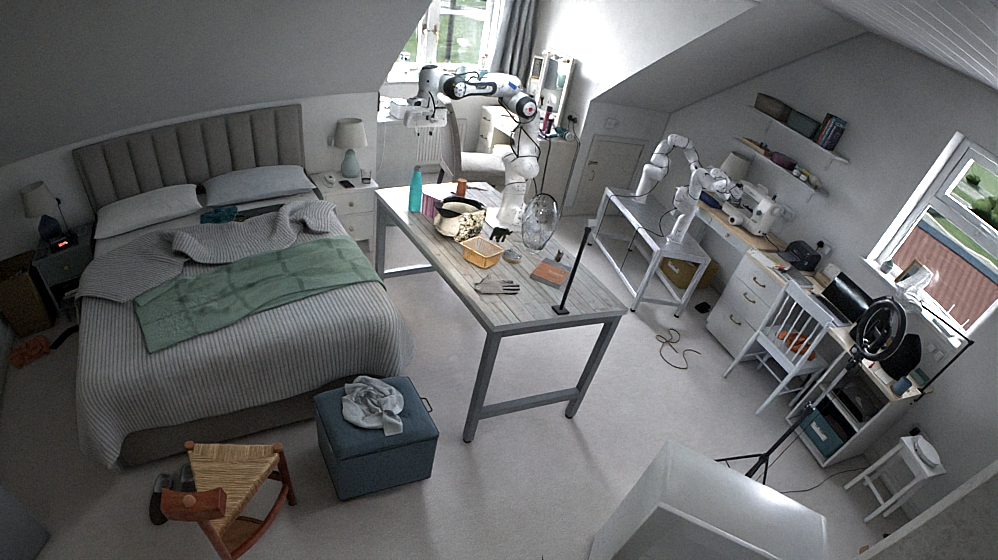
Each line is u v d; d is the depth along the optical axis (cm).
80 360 203.4
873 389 257.3
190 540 231.9
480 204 215.2
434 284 333.2
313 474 251.0
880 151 187.0
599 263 364.7
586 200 394.2
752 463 269.4
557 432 270.4
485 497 247.9
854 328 227.4
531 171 202.9
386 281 332.9
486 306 198.1
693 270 340.6
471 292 202.6
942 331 199.7
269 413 249.2
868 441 260.0
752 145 257.0
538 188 369.7
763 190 279.9
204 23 162.5
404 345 240.5
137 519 236.4
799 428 283.3
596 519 244.5
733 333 306.1
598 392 287.9
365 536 235.6
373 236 338.7
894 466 261.4
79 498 241.5
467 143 416.1
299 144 287.3
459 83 157.0
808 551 151.8
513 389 284.6
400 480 239.2
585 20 261.7
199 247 235.8
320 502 243.5
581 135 331.7
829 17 150.2
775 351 261.7
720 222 285.2
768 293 265.3
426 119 175.4
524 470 256.7
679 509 157.2
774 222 284.4
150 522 235.8
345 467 216.0
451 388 282.5
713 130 292.1
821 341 288.6
